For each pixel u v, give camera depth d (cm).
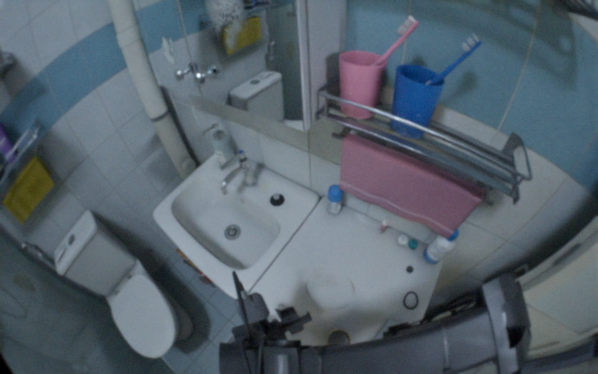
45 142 47.4
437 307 83.5
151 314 75.7
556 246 29.1
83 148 68.0
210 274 55.8
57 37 34.4
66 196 63.6
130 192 100.7
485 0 17.5
